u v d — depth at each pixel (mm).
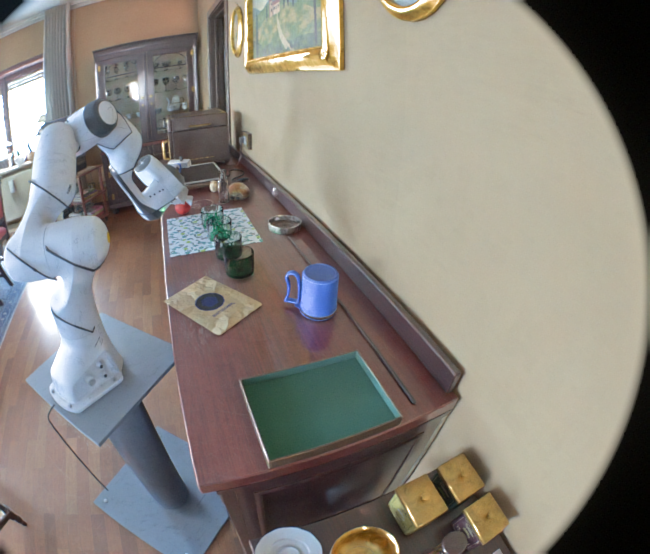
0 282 2646
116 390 735
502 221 442
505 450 465
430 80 500
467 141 469
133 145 848
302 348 723
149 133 3474
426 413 567
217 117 1824
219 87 2860
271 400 606
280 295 879
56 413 1532
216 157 1956
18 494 1060
